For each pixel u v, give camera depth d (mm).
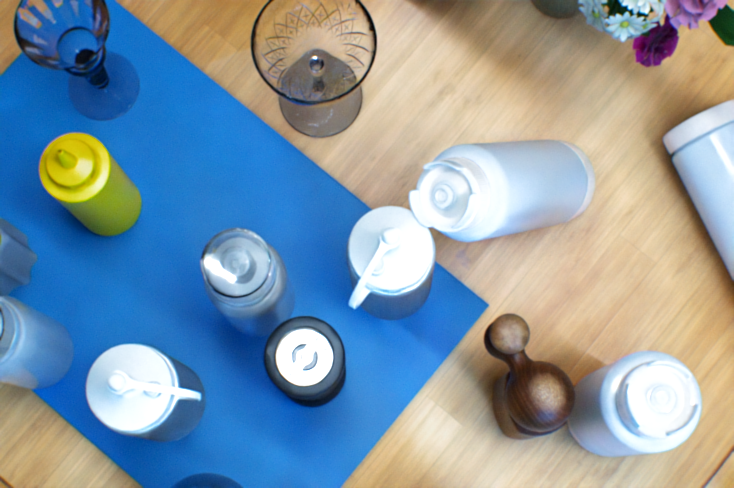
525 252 1121
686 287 1115
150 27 1160
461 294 1111
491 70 1150
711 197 1068
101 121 1140
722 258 1088
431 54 1154
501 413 1043
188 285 1114
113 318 1109
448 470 1088
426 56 1153
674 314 1111
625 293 1114
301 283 1113
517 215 969
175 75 1147
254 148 1135
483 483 1086
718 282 1115
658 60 915
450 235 971
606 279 1116
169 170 1132
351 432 1091
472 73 1150
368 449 1088
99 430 1092
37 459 1093
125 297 1112
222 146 1136
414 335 1105
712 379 1100
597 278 1117
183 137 1137
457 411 1097
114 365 925
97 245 1121
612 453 1012
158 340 1106
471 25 1158
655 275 1117
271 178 1130
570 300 1113
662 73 1149
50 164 971
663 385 892
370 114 1144
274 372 919
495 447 1092
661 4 828
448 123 1142
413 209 943
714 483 1088
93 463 1092
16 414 1099
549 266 1119
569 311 1112
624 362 925
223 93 1144
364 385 1097
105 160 989
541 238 1123
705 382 1100
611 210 1127
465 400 1099
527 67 1151
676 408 894
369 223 945
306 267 1116
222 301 948
